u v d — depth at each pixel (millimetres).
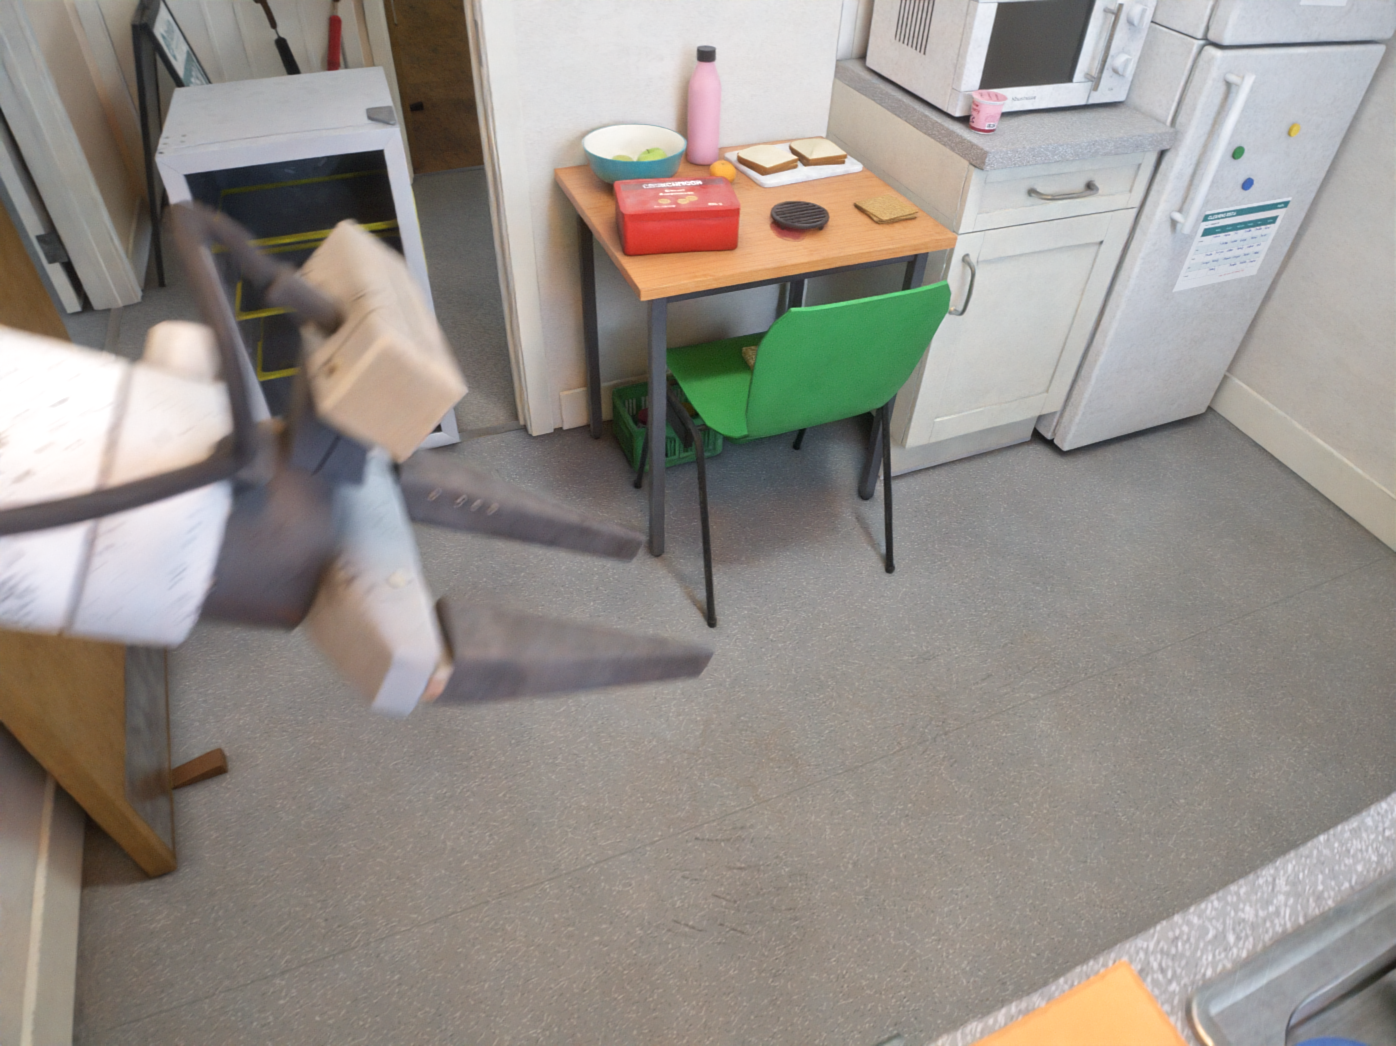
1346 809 1637
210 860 1505
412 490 308
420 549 2074
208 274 184
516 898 1482
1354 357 2167
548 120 1856
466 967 1396
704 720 1756
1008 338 2047
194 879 1479
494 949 1419
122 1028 1299
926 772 1684
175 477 188
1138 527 2207
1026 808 1632
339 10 3068
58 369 203
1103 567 2099
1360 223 2065
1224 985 551
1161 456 2422
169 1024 1308
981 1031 534
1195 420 2554
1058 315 2061
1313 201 2163
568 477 2277
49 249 2640
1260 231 2047
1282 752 1730
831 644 1906
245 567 227
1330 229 2140
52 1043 1223
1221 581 2077
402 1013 1341
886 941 1448
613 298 2218
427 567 2033
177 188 1686
